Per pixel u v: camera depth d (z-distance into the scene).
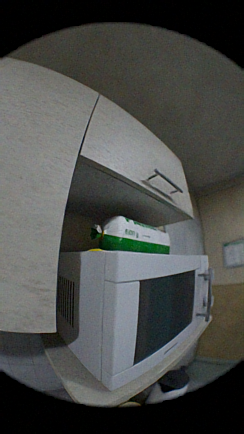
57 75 0.263
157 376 0.126
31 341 0.280
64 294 0.279
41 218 0.178
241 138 0.807
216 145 0.995
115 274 0.162
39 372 0.221
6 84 0.151
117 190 0.383
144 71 0.517
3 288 0.117
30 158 0.183
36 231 0.169
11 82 0.160
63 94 0.261
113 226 0.376
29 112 0.191
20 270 0.140
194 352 0.959
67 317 0.242
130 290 0.166
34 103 0.200
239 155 1.011
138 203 0.458
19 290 0.130
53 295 0.157
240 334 0.694
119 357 0.120
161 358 0.163
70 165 0.231
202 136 0.945
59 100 0.248
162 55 0.383
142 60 0.442
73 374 0.126
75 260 0.267
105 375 0.108
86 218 0.591
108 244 0.369
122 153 0.342
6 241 0.138
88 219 0.596
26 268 0.146
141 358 0.146
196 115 0.764
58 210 0.198
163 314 0.208
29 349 0.258
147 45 0.333
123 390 0.092
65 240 0.505
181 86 0.569
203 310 0.332
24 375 0.175
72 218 0.548
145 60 0.439
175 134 0.994
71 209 0.535
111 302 0.153
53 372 0.253
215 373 0.491
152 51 0.369
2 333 0.229
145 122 0.923
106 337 0.138
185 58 0.361
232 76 0.335
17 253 0.144
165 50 0.344
